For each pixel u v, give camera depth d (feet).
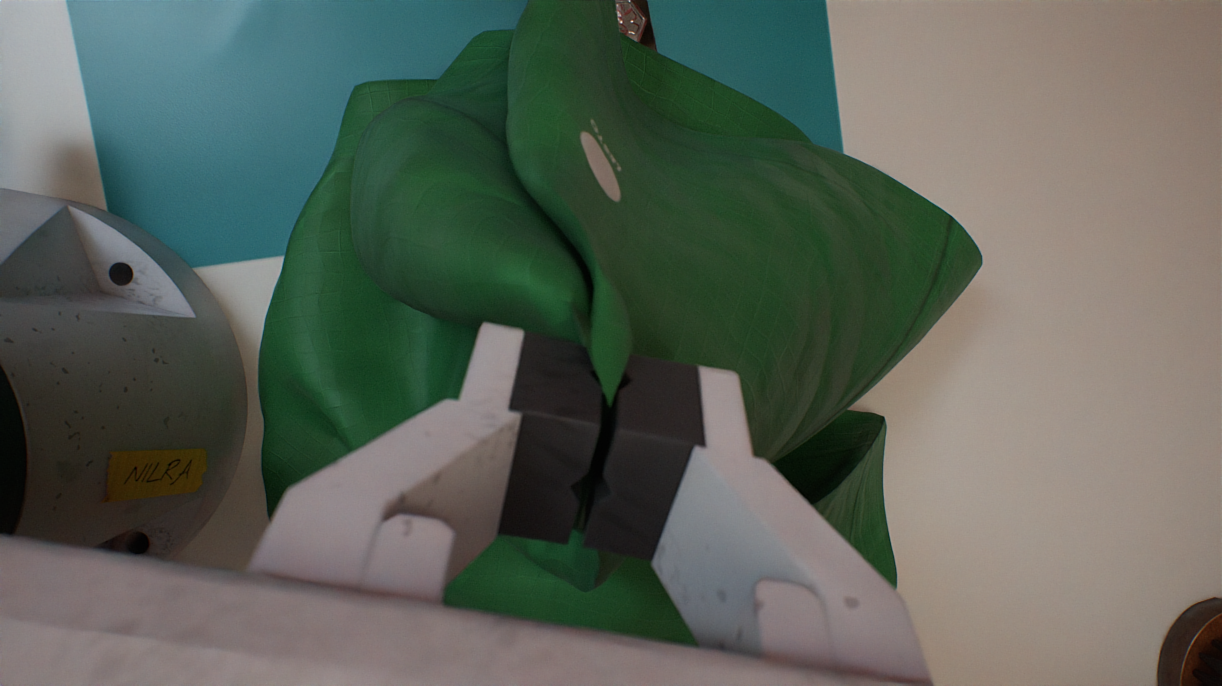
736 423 0.292
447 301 0.390
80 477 0.648
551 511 0.297
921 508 0.946
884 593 0.234
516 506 0.296
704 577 0.279
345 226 0.823
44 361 0.628
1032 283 0.941
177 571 0.166
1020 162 0.931
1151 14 0.935
